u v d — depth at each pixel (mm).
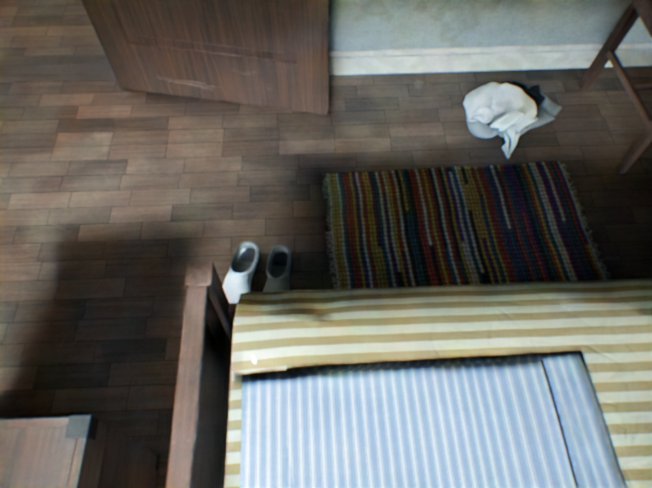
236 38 1803
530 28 2023
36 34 2290
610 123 2026
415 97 2098
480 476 917
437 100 2090
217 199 1844
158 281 1680
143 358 1551
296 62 1852
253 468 942
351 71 2149
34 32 2297
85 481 973
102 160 1933
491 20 1985
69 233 1772
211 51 1877
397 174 1895
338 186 1867
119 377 1522
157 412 1471
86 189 1865
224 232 1774
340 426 961
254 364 1049
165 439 1435
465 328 1072
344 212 1811
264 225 1788
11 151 1954
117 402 1486
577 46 2095
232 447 972
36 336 1586
